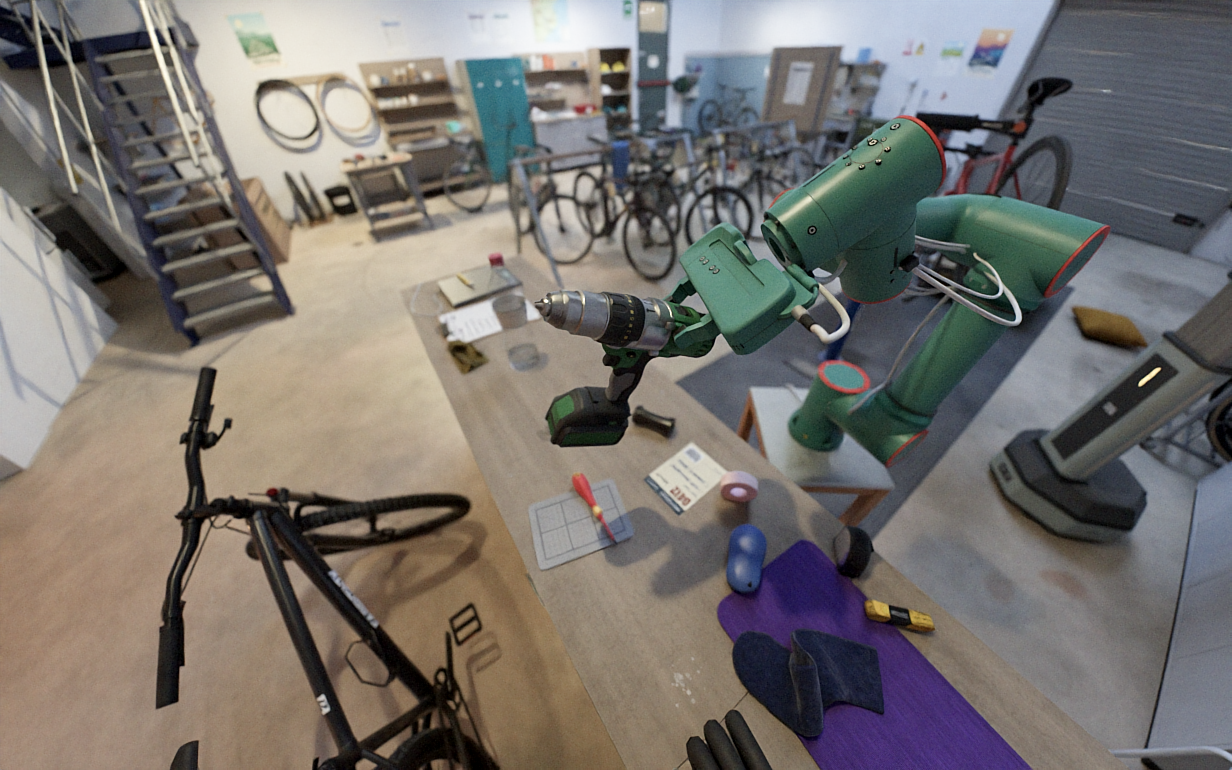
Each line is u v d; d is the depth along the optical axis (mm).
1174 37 3311
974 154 1853
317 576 881
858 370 859
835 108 6446
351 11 4448
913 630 523
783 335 2760
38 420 2193
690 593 574
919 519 1660
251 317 3225
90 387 2551
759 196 3832
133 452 2065
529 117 6032
